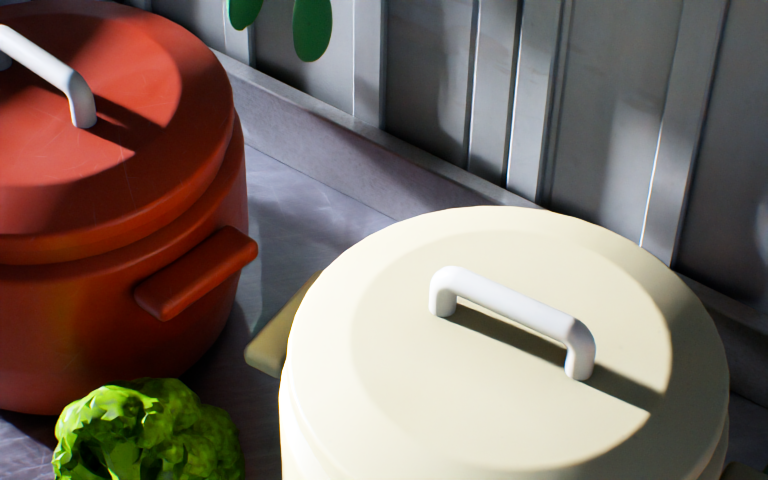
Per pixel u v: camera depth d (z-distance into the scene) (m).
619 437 0.950
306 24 1.257
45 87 1.181
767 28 1.097
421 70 1.335
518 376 0.981
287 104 1.419
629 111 1.219
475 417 0.958
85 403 1.074
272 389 1.271
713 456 1.003
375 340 1.003
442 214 1.108
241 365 1.289
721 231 1.231
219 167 1.191
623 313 1.025
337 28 1.369
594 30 1.194
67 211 1.098
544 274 1.049
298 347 1.013
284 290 1.353
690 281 1.258
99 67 1.202
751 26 1.104
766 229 1.202
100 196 1.107
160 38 1.238
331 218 1.421
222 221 1.189
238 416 1.250
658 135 1.214
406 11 1.305
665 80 1.179
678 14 1.137
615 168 1.262
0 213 1.094
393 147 1.371
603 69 1.210
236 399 1.263
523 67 1.250
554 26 1.206
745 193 1.194
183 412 1.090
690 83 1.157
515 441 0.945
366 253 1.073
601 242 1.083
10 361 1.165
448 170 1.351
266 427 1.242
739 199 1.201
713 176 1.204
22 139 1.139
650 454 0.948
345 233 1.407
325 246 1.394
